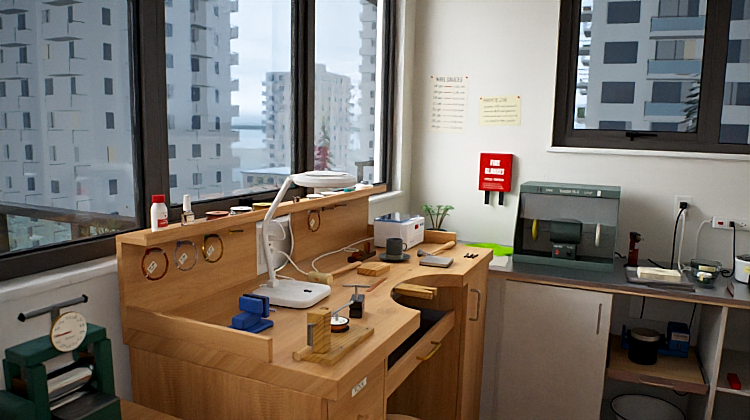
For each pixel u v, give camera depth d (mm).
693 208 2353
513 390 2265
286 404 1050
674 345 2237
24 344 847
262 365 1062
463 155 2765
